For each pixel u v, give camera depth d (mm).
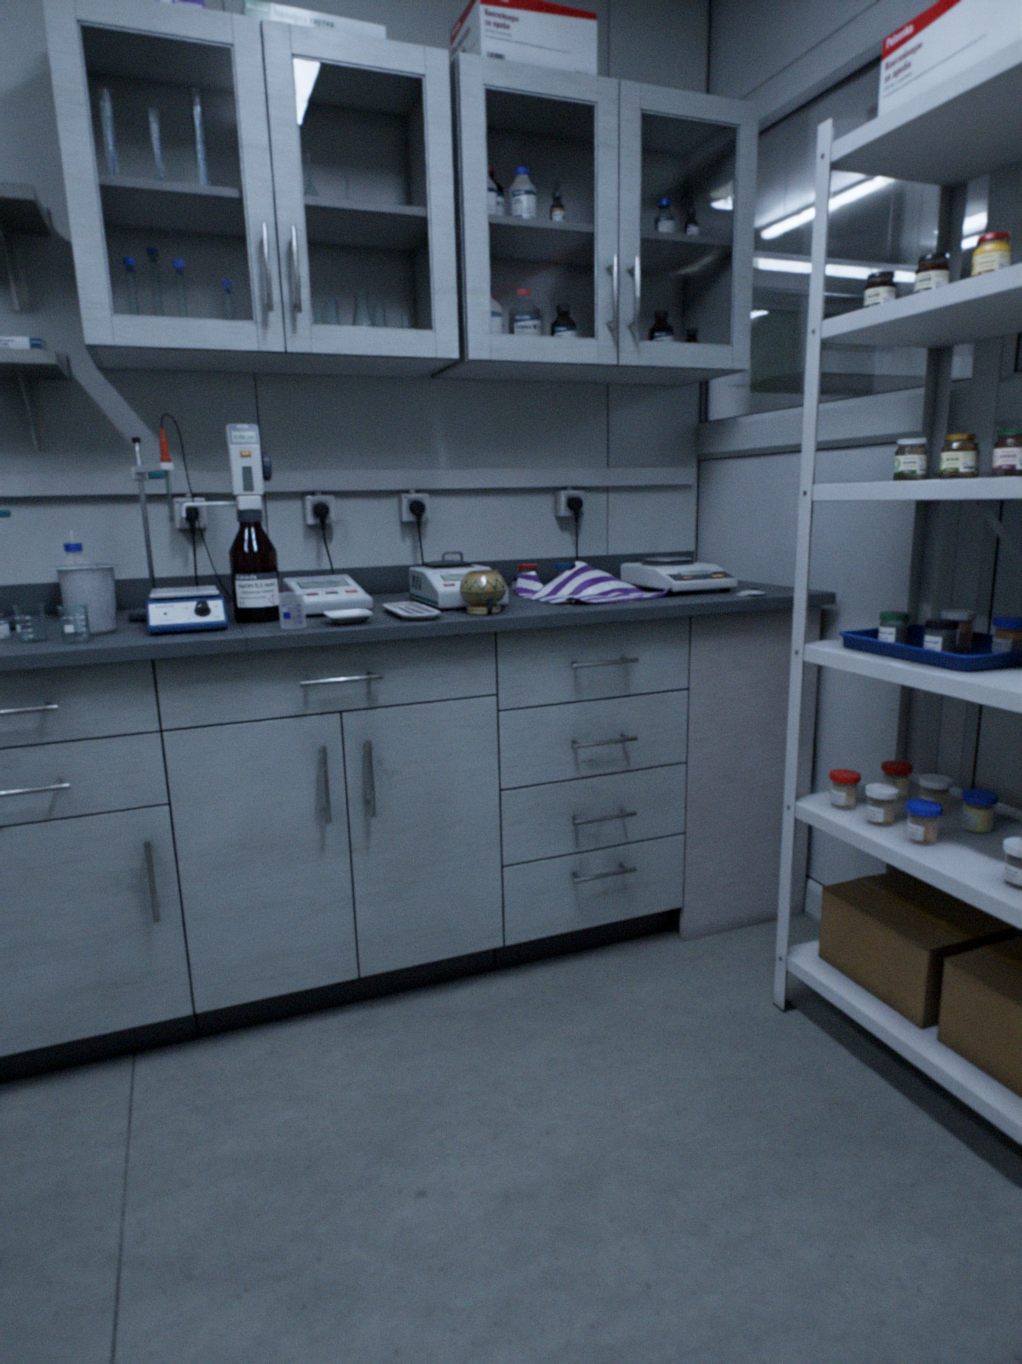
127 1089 1711
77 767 1607
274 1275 1289
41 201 1904
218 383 2107
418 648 1805
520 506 2457
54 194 1910
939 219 1685
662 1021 1891
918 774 1907
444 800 1897
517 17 1945
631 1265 1292
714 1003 1954
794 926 2293
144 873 1691
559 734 1970
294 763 1757
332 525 2275
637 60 2326
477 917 1986
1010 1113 1394
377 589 2338
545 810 1996
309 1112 1634
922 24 1410
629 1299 1237
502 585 1850
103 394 2022
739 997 1975
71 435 2015
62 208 1921
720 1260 1297
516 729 1927
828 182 1542
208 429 2119
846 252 7432
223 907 1763
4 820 1580
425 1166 1494
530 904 2032
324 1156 1523
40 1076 1756
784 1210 1385
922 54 1416
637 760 2062
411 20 2104
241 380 2125
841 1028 1852
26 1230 1381
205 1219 1394
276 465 2194
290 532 2239
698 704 2096
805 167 5473
